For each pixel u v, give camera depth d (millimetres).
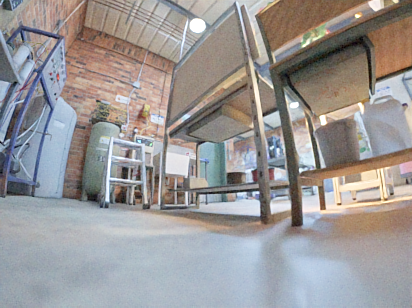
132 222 681
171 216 1032
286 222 653
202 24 2488
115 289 144
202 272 231
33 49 955
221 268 247
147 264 245
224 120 1294
